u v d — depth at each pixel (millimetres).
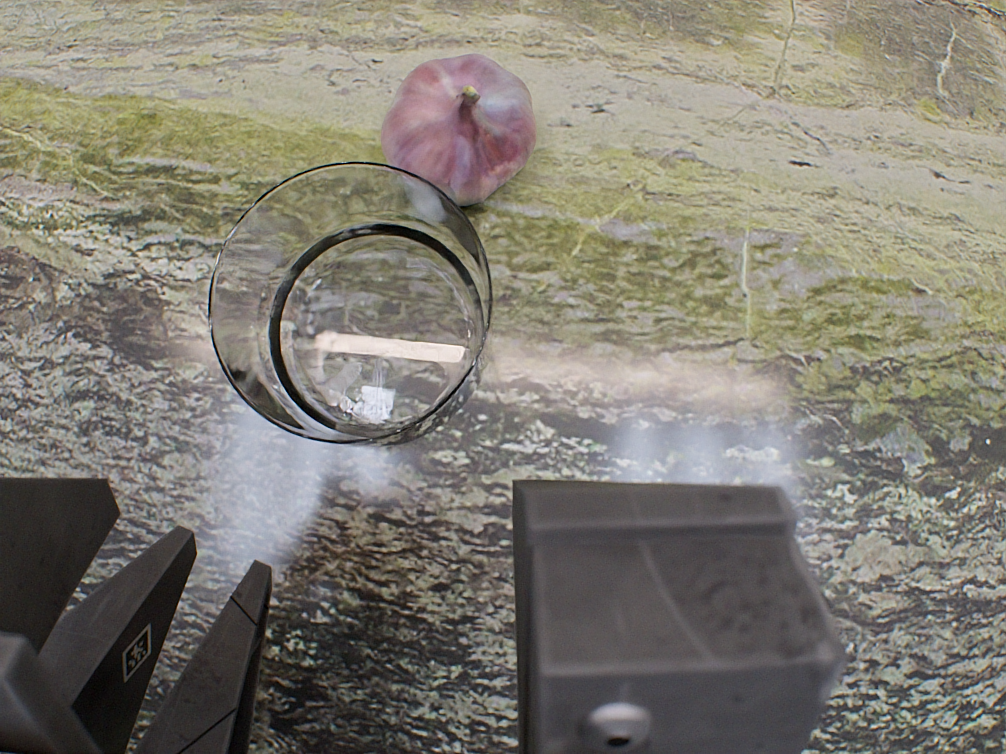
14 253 279
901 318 272
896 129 282
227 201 281
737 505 66
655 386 270
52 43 292
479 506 265
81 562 144
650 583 60
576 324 273
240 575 262
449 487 266
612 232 277
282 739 255
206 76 288
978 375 269
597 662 54
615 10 289
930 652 256
